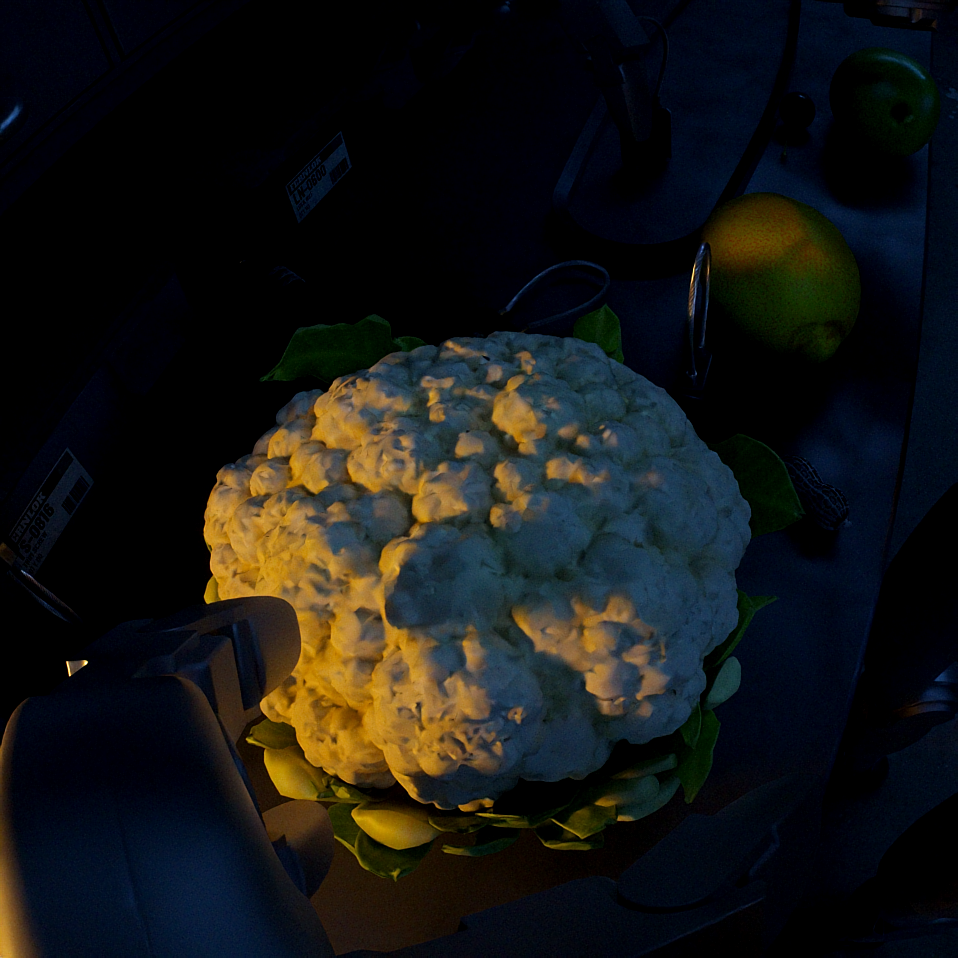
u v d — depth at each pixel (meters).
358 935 0.287
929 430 1.410
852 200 0.468
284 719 0.260
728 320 0.384
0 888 0.077
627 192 0.497
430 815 0.262
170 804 0.090
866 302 0.419
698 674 0.256
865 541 0.344
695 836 0.118
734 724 0.311
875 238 0.446
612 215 0.486
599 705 0.234
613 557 0.231
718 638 0.255
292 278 0.475
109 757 0.097
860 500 0.355
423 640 0.228
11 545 0.321
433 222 0.507
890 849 0.605
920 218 0.452
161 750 0.100
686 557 0.247
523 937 0.098
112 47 0.270
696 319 0.429
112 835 0.084
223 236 0.517
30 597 0.377
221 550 0.284
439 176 0.534
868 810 1.072
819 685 0.313
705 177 0.496
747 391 0.398
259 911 0.080
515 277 0.467
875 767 1.055
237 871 0.084
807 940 0.952
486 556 0.234
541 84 0.587
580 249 0.469
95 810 0.087
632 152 0.492
